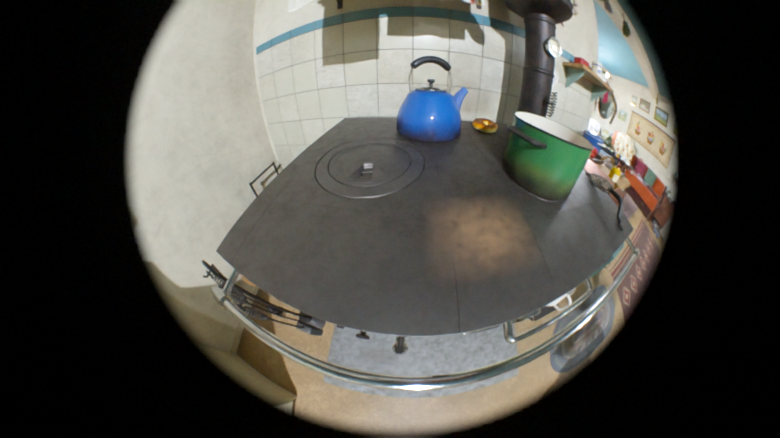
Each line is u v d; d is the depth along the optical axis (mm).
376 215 202
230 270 366
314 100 676
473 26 459
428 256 150
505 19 414
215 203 393
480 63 541
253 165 689
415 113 384
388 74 605
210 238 310
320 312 88
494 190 238
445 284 120
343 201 222
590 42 280
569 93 505
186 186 225
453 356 322
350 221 191
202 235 265
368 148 373
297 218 185
